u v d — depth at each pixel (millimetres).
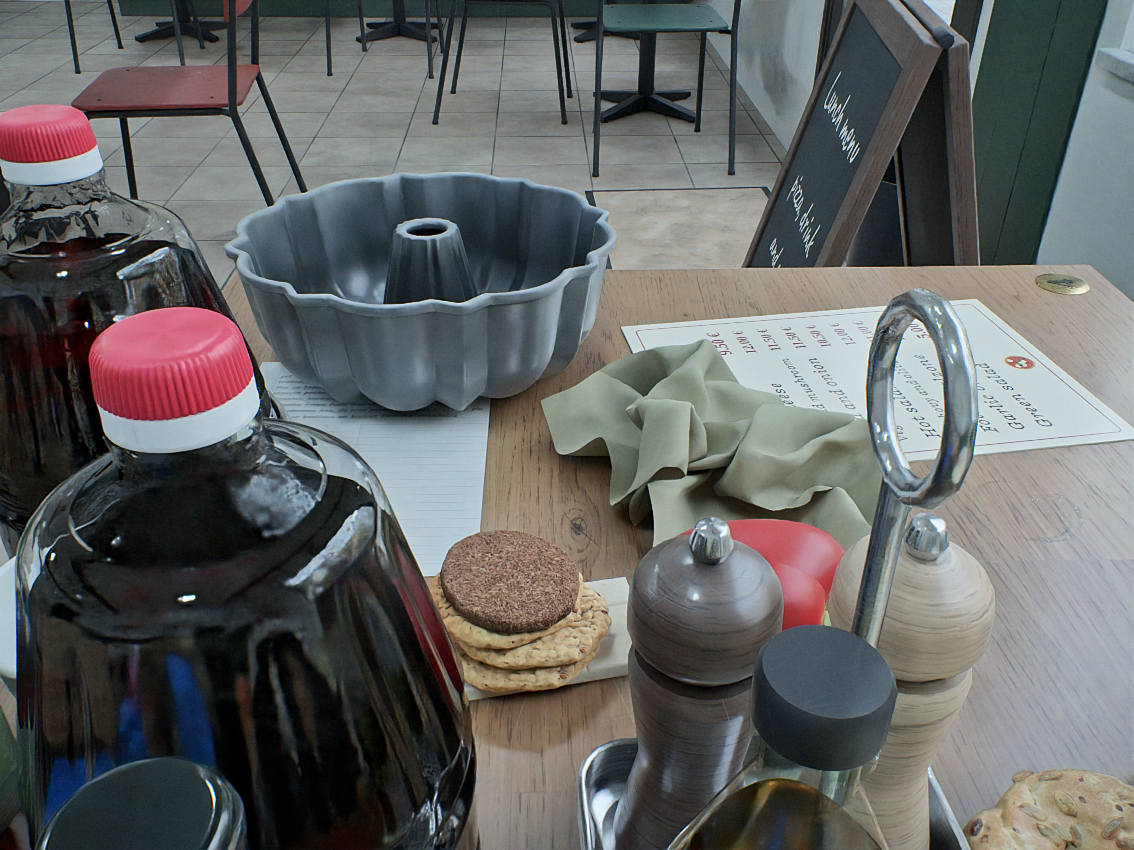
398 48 5004
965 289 841
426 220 704
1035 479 610
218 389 215
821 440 559
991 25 1975
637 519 563
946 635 298
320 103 4136
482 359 623
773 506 561
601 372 640
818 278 860
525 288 797
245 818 158
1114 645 493
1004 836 373
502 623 440
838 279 858
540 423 663
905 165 1565
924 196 1429
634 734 445
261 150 3602
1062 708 459
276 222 727
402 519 574
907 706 315
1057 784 390
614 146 3661
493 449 636
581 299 649
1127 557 549
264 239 720
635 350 747
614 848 379
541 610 447
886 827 350
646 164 3488
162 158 3516
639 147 3651
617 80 4479
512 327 614
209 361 212
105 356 210
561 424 621
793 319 791
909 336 766
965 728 449
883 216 1911
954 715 325
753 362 731
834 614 321
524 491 598
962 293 834
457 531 564
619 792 414
